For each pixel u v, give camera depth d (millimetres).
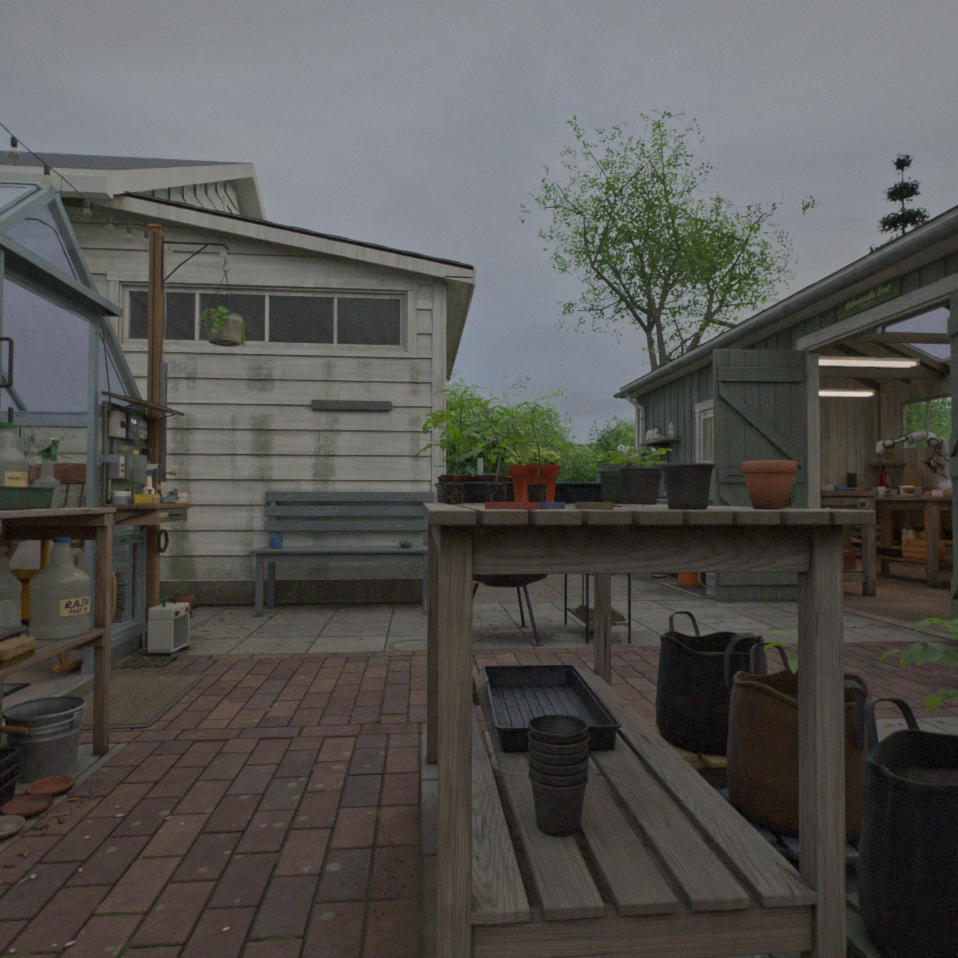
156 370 3635
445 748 892
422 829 1634
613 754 1443
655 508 1037
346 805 1759
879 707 2595
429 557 2045
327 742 2207
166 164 6311
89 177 4537
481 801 1218
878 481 7343
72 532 2134
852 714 1383
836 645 949
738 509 957
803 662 974
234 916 1291
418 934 1237
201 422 4965
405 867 1459
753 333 5758
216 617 4498
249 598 4970
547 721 1174
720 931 934
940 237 3640
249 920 1279
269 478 5001
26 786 1867
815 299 4776
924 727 2368
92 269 4911
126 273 4931
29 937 1228
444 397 5141
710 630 4099
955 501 3744
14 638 1726
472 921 891
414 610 4797
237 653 3457
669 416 8157
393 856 1509
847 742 1366
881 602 5219
